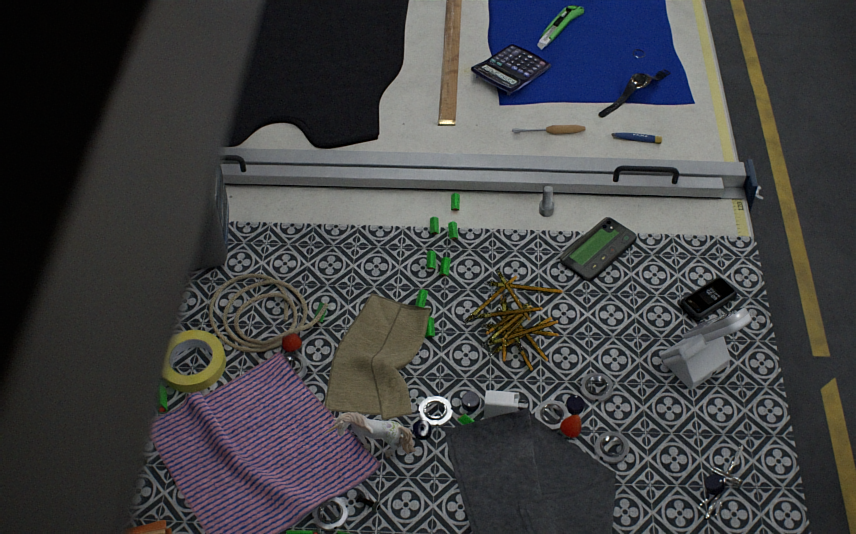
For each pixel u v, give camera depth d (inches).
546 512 65.02
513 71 92.81
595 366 72.96
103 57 7.66
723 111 90.24
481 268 78.86
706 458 68.07
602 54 95.36
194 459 68.27
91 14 8.01
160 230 8.60
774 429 69.41
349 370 72.88
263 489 66.33
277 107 90.45
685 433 69.33
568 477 67.17
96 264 7.13
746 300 76.61
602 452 68.14
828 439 108.16
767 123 140.09
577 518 65.11
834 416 109.95
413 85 92.73
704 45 96.24
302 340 74.65
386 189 84.40
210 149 10.15
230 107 10.91
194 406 70.10
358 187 84.22
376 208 83.05
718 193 82.74
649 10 99.73
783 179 133.14
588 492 66.13
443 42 96.32
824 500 103.54
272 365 72.91
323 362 73.40
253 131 88.96
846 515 102.39
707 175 83.15
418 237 80.94
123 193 7.65
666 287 77.49
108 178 7.32
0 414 5.68
